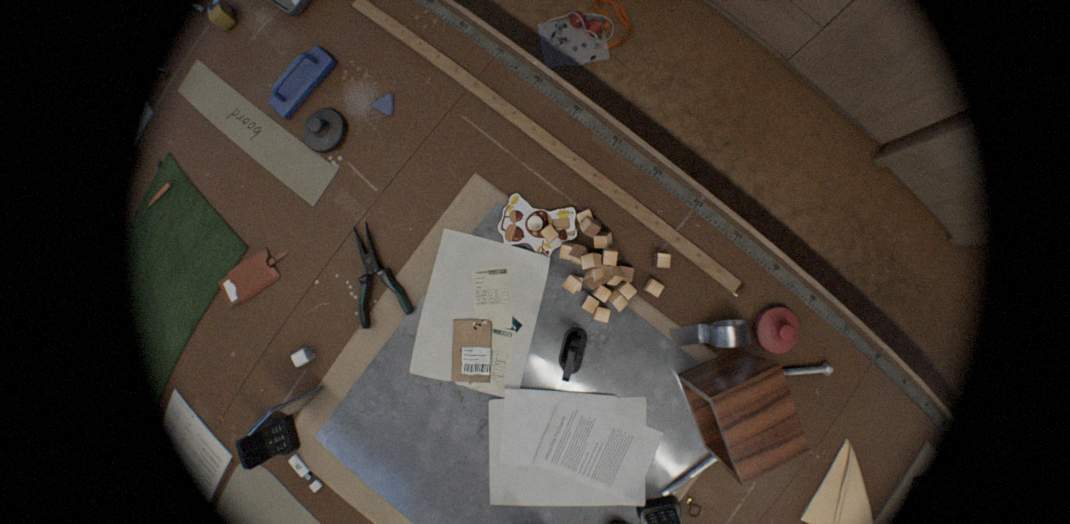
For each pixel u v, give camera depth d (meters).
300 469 0.680
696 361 0.705
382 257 0.721
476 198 0.729
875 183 1.647
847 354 0.707
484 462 0.691
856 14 1.179
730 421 0.547
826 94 1.587
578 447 0.691
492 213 0.725
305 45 0.755
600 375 0.703
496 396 0.700
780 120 1.668
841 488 0.675
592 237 0.692
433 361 0.704
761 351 0.708
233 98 0.744
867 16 1.151
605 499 0.685
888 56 1.213
